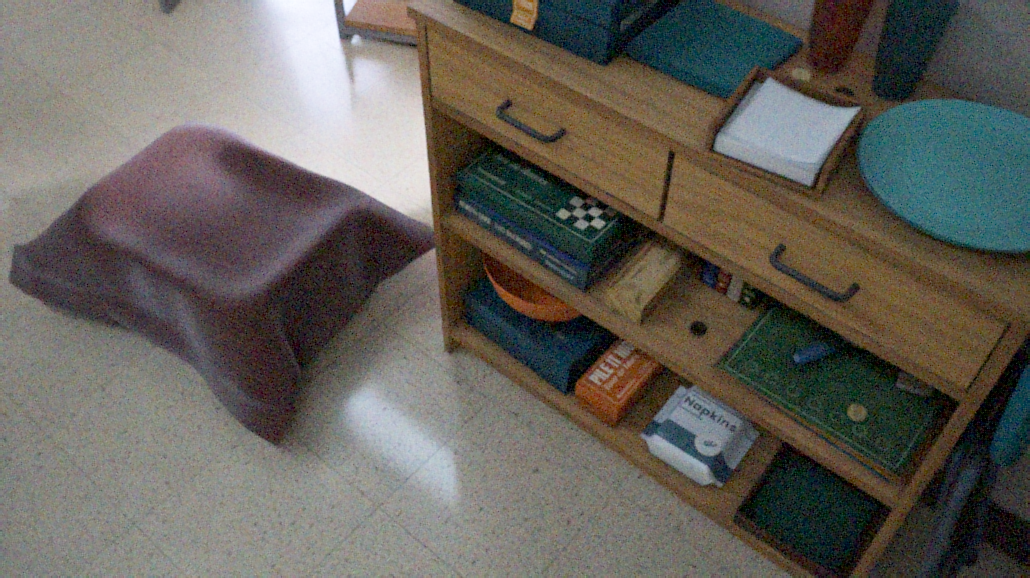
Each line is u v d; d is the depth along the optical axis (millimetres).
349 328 1952
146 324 1845
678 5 1288
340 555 1618
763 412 1348
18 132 2371
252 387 1681
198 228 1862
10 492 1697
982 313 983
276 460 1742
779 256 1131
